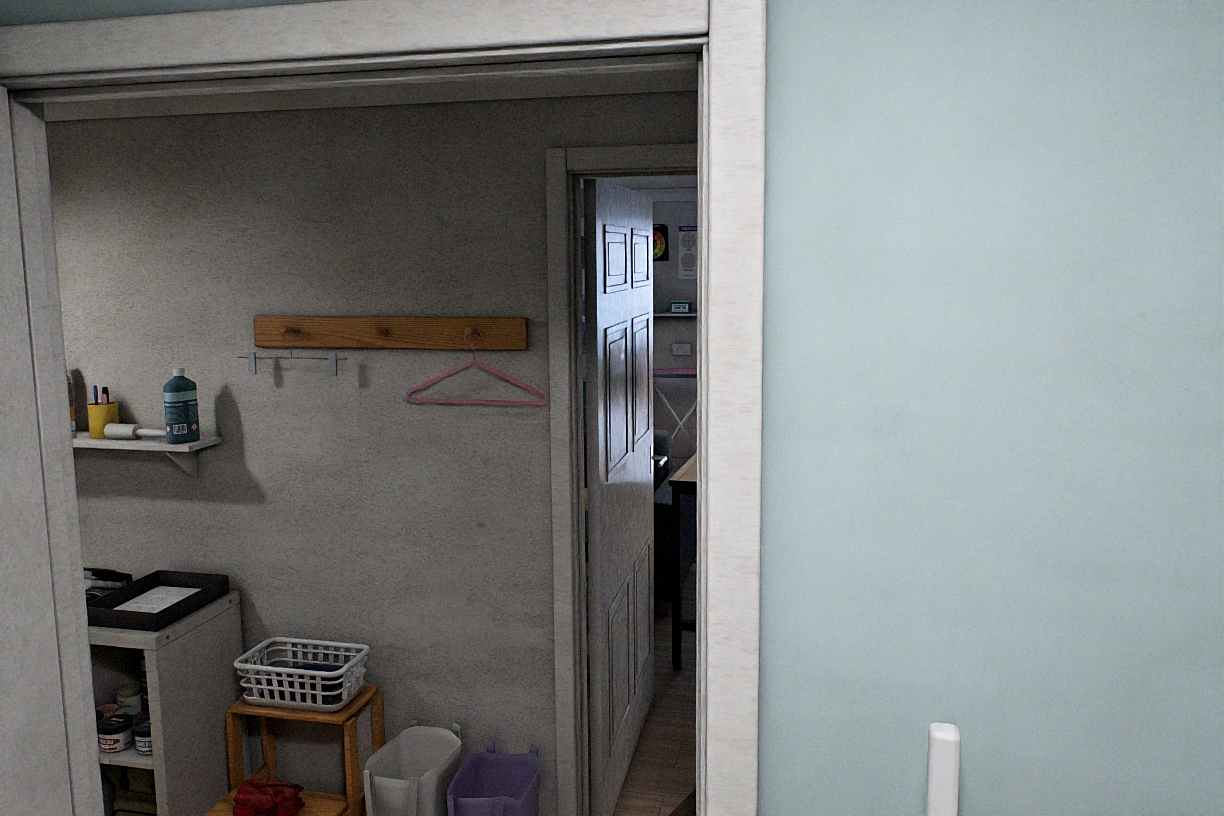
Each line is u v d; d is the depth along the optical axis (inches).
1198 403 38.33
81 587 56.37
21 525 49.91
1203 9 36.49
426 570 115.60
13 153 50.80
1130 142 37.64
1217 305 37.71
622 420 126.43
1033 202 38.70
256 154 113.35
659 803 128.28
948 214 39.47
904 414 40.91
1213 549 38.92
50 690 52.05
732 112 40.24
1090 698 40.76
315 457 116.93
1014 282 39.25
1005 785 42.04
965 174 39.13
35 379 52.39
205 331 118.01
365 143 110.14
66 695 54.87
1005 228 39.06
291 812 107.77
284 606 120.68
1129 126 37.57
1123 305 38.46
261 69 45.42
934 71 38.87
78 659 55.68
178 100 113.98
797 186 40.65
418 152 108.86
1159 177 37.57
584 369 329.87
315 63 44.70
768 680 43.81
